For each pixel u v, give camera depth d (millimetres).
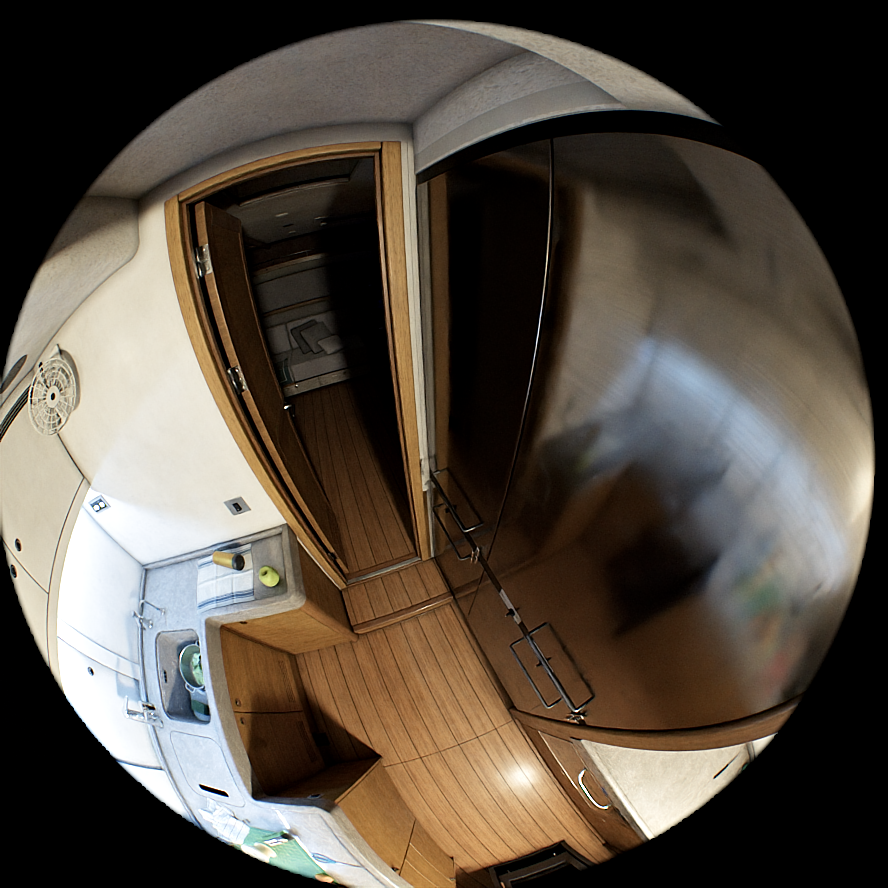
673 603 218
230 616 728
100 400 364
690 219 89
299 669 1265
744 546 129
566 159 151
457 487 880
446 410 770
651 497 246
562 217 214
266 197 662
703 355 146
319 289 3061
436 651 1417
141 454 547
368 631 1497
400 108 226
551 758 671
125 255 186
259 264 2287
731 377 126
